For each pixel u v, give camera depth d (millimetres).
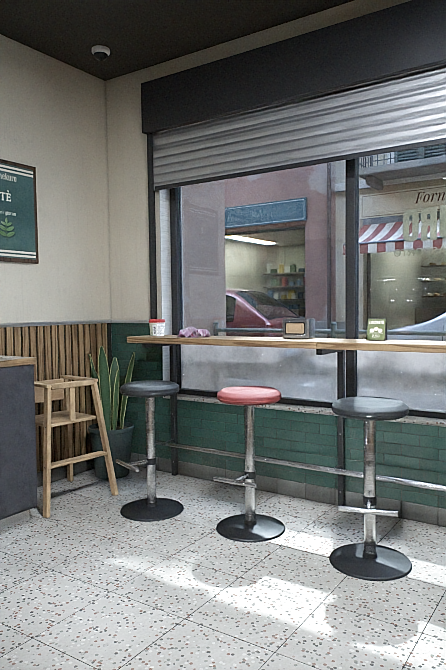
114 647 2059
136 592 2449
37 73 3850
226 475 3912
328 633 2129
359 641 2078
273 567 2664
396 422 3243
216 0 3240
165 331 4209
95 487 3880
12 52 3689
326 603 2342
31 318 3840
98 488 3858
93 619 2244
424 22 2957
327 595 2405
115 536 3047
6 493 3116
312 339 3298
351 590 2444
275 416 3678
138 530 3124
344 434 3404
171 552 2839
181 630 2159
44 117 3902
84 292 4224
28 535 3079
